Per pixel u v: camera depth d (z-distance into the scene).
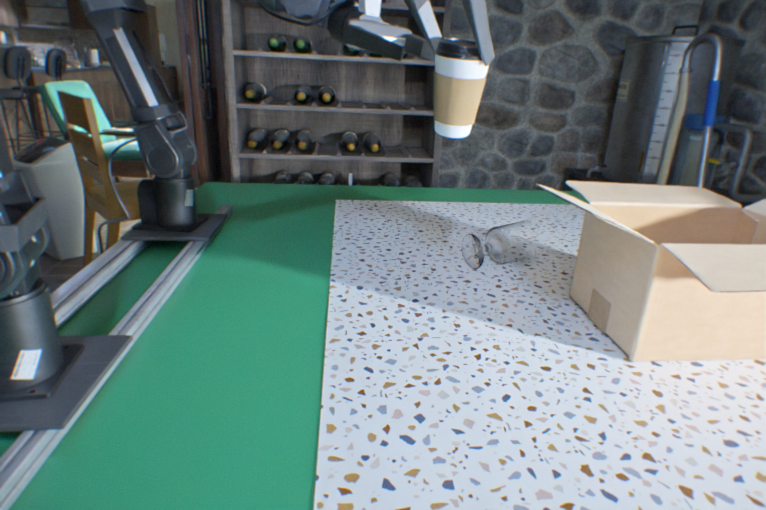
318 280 0.736
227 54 1.941
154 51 10.385
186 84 2.090
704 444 0.443
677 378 0.539
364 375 0.516
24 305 0.409
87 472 0.382
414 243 0.908
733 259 0.492
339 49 2.285
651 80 2.027
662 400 0.500
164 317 0.611
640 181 2.139
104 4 0.707
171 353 0.538
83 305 0.626
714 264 0.481
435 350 0.568
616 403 0.492
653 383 0.527
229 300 0.662
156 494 0.366
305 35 2.248
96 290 0.658
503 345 0.586
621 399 0.499
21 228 0.382
